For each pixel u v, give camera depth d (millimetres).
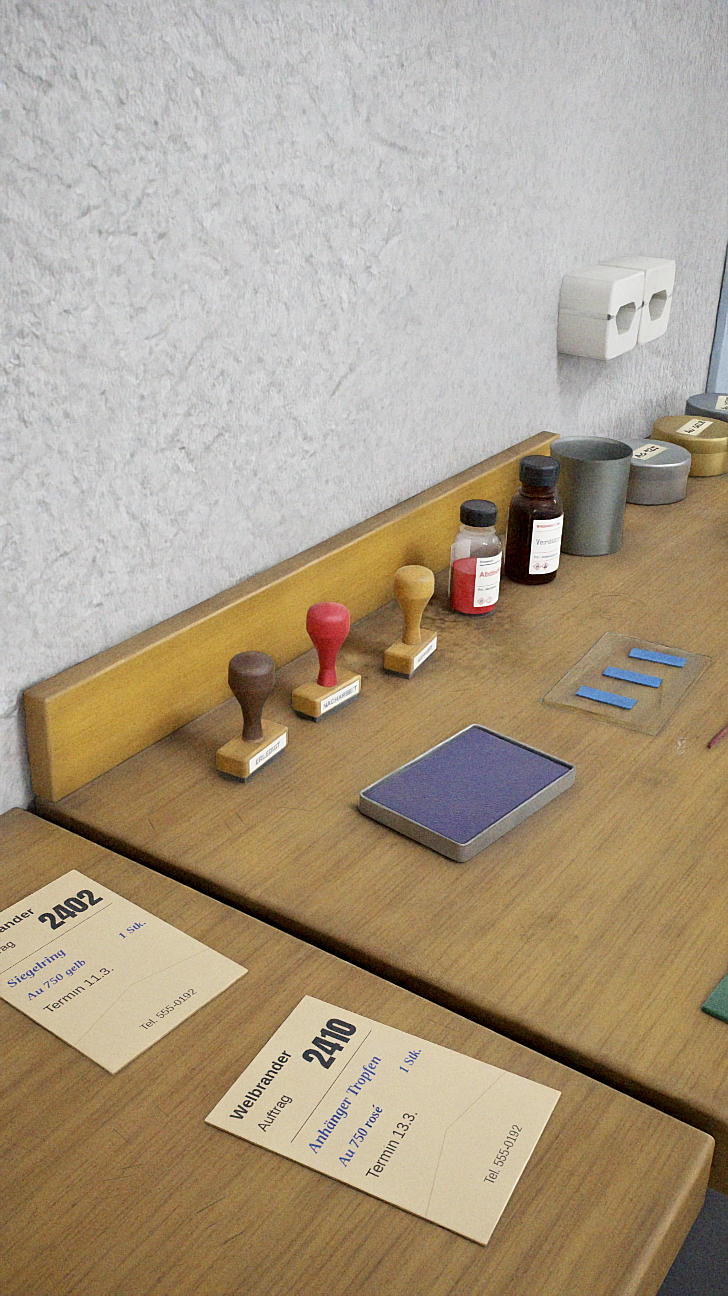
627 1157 462
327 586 811
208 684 733
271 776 681
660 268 1065
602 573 942
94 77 575
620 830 646
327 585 811
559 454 950
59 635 650
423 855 622
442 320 881
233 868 608
